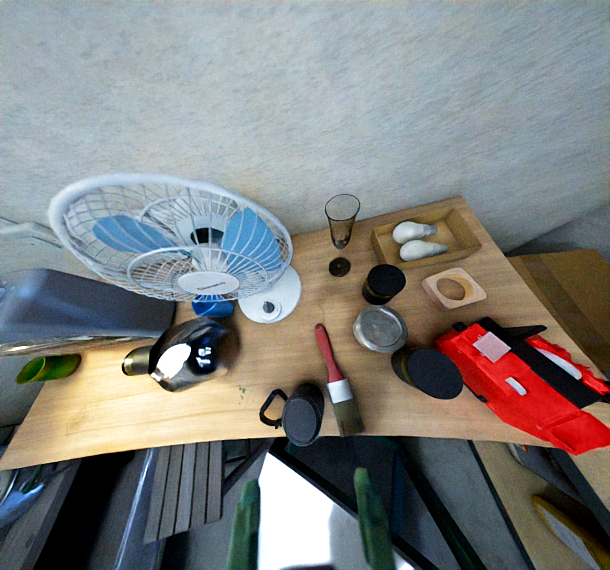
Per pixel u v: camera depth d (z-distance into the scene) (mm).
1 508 642
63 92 271
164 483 772
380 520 149
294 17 226
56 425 507
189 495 738
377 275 367
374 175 416
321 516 422
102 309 394
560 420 251
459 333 311
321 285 493
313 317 463
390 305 432
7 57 250
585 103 359
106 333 399
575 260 633
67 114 291
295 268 533
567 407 256
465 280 401
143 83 262
